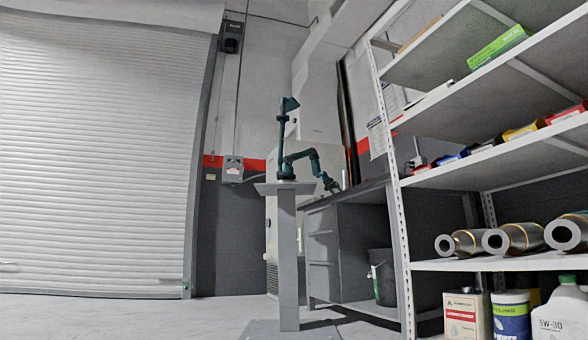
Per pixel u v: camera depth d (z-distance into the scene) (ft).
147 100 9.279
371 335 4.061
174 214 8.316
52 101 7.991
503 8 2.701
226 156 9.473
